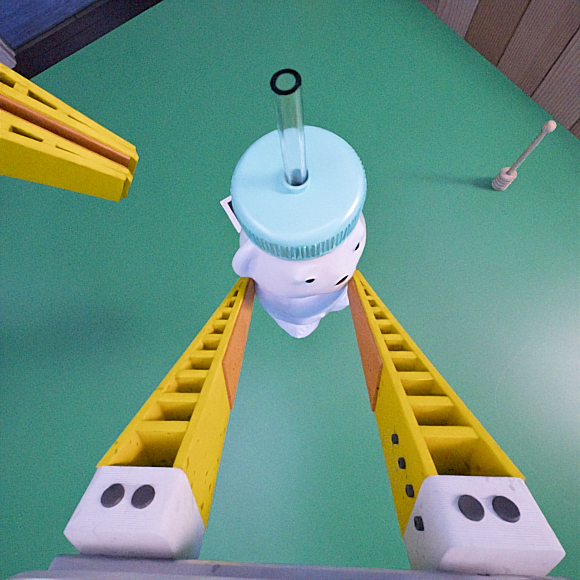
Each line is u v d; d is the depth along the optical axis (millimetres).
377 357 100
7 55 1762
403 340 106
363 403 397
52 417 455
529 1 540
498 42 620
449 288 418
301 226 89
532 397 371
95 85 621
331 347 421
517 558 55
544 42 550
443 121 484
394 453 86
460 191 451
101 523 59
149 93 593
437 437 73
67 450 439
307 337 429
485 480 63
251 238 99
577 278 397
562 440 356
